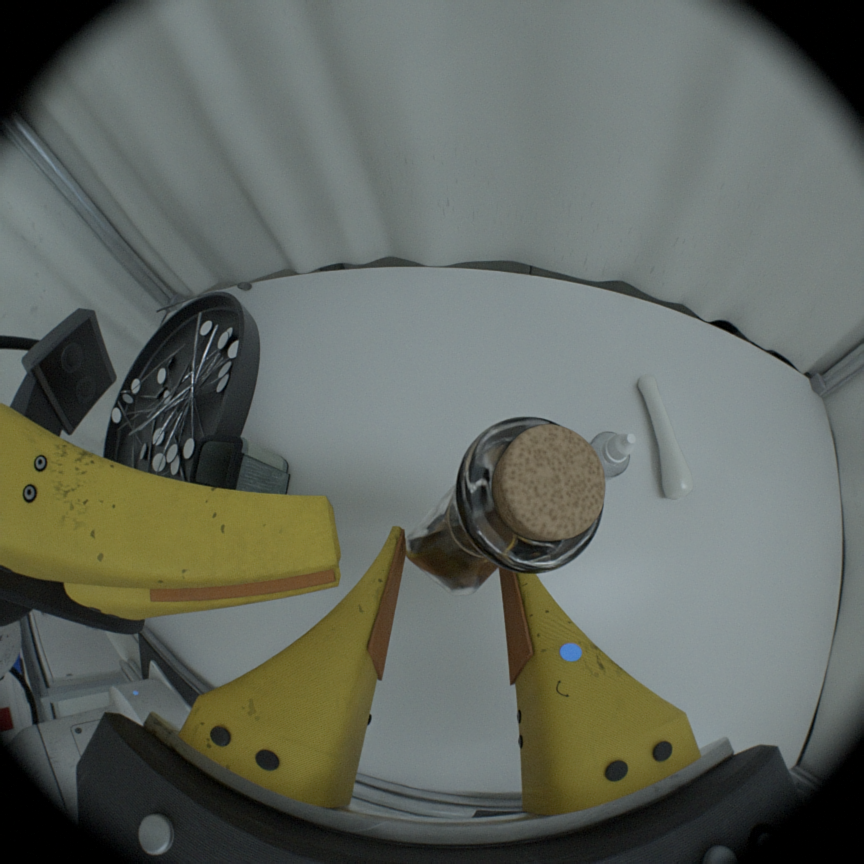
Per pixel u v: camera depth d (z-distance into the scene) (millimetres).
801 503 135
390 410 260
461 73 105
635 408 227
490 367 262
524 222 256
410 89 121
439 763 132
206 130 123
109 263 244
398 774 127
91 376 64
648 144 111
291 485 247
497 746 135
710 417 209
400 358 279
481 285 303
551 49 59
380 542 219
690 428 210
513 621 65
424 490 230
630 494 202
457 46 77
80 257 165
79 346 52
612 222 208
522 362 260
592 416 232
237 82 81
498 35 60
